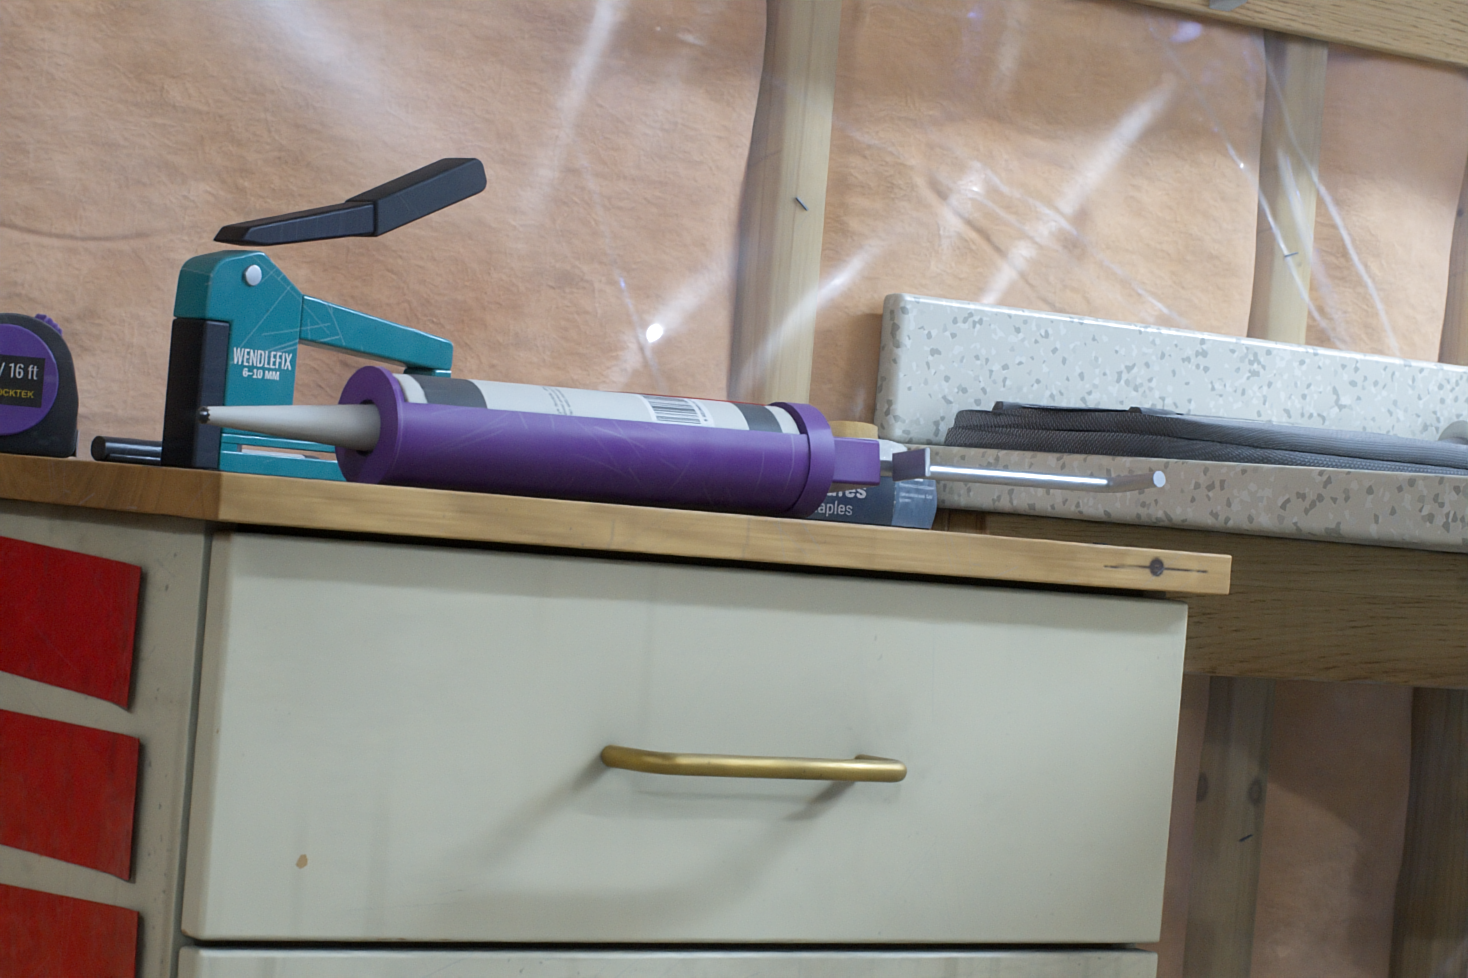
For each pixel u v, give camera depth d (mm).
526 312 2242
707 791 1780
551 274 2254
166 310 2108
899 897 1849
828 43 2362
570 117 2267
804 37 2351
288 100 2146
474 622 1702
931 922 1861
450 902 1701
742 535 1770
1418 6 2628
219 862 1632
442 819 1697
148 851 1663
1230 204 2558
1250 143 2573
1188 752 2582
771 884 1804
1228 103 2555
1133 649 1929
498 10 2237
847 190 2389
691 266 2314
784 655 1802
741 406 1829
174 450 1853
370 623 1671
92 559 1720
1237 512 2132
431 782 1692
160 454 2022
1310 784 2636
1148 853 1942
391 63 2194
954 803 1866
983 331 2412
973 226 2435
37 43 2048
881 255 2399
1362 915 2690
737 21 2323
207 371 1847
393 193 1931
